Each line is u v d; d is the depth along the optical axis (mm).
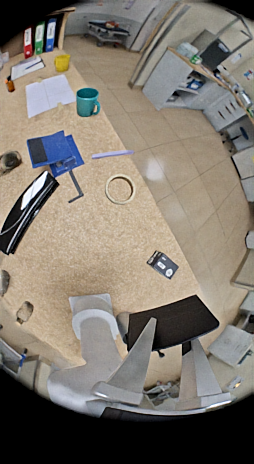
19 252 235
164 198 1398
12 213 206
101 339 156
